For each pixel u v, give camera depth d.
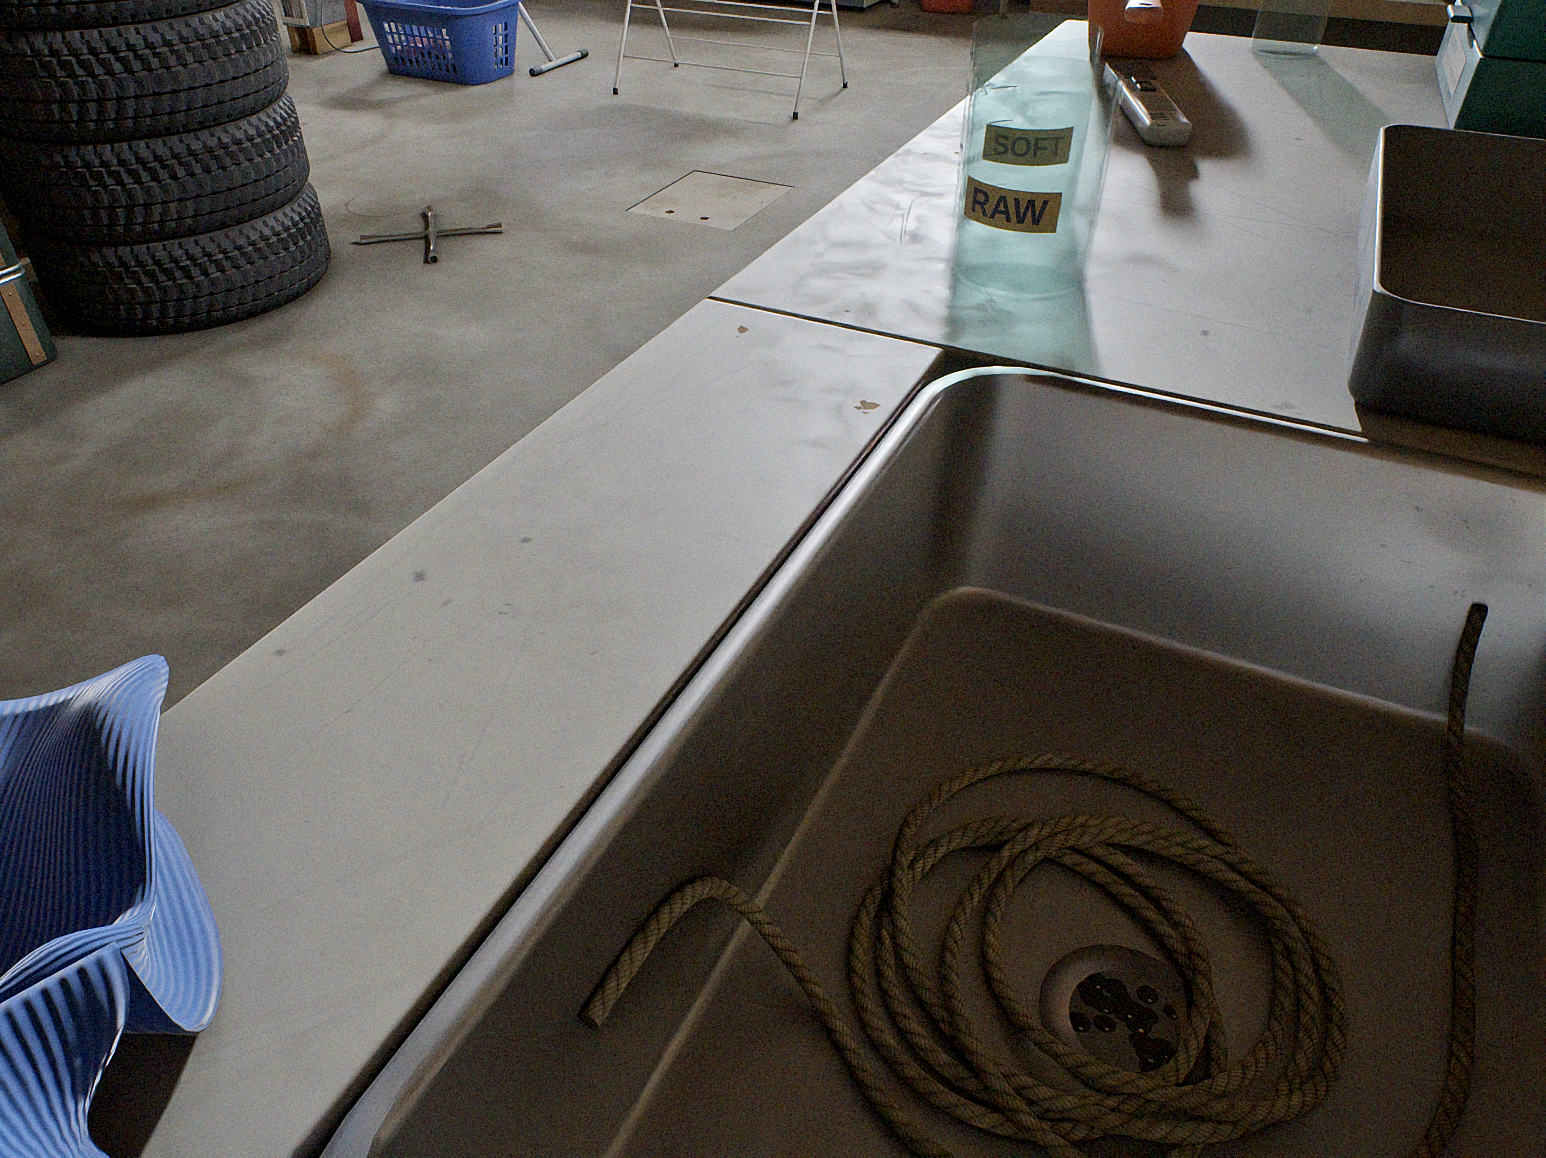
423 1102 0.223
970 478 0.499
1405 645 0.458
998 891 0.395
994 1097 0.333
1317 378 0.469
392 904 0.257
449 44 4.145
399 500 1.906
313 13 4.389
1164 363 0.479
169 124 2.191
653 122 3.733
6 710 0.294
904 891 0.390
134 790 0.246
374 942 0.249
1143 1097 0.329
